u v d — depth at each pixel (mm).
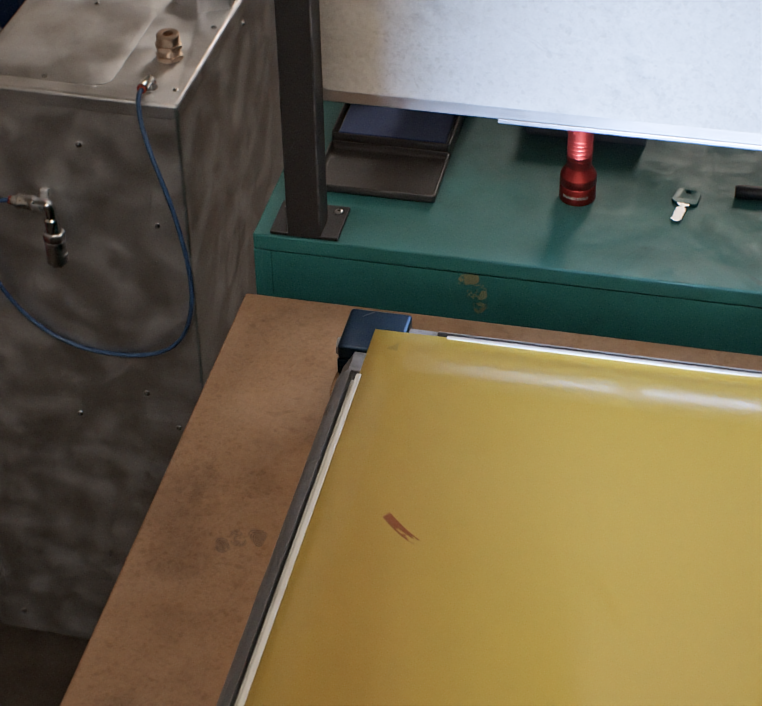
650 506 1299
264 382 1556
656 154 1738
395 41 1538
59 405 2247
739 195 1675
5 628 2516
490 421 1366
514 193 1692
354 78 1567
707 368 1401
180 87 1972
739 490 1310
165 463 2265
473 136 1765
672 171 1716
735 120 1516
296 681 1177
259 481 1464
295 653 1194
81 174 2027
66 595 2455
